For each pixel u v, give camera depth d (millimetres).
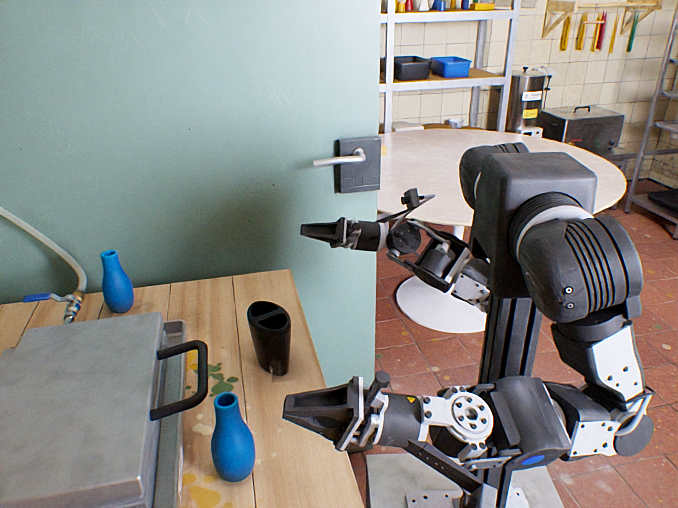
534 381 628
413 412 556
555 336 621
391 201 1968
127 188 1237
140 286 1356
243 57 1167
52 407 748
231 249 1368
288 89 1220
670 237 3294
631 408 621
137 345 874
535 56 3548
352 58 1222
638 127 3990
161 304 1171
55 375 810
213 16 1118
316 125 1273
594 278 526
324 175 1335
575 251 534
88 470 650
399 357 2284
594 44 3417
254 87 1201
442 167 2317
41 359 845
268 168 1294
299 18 1158
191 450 802
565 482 1704
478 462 554
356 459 1799
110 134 1175
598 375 587
